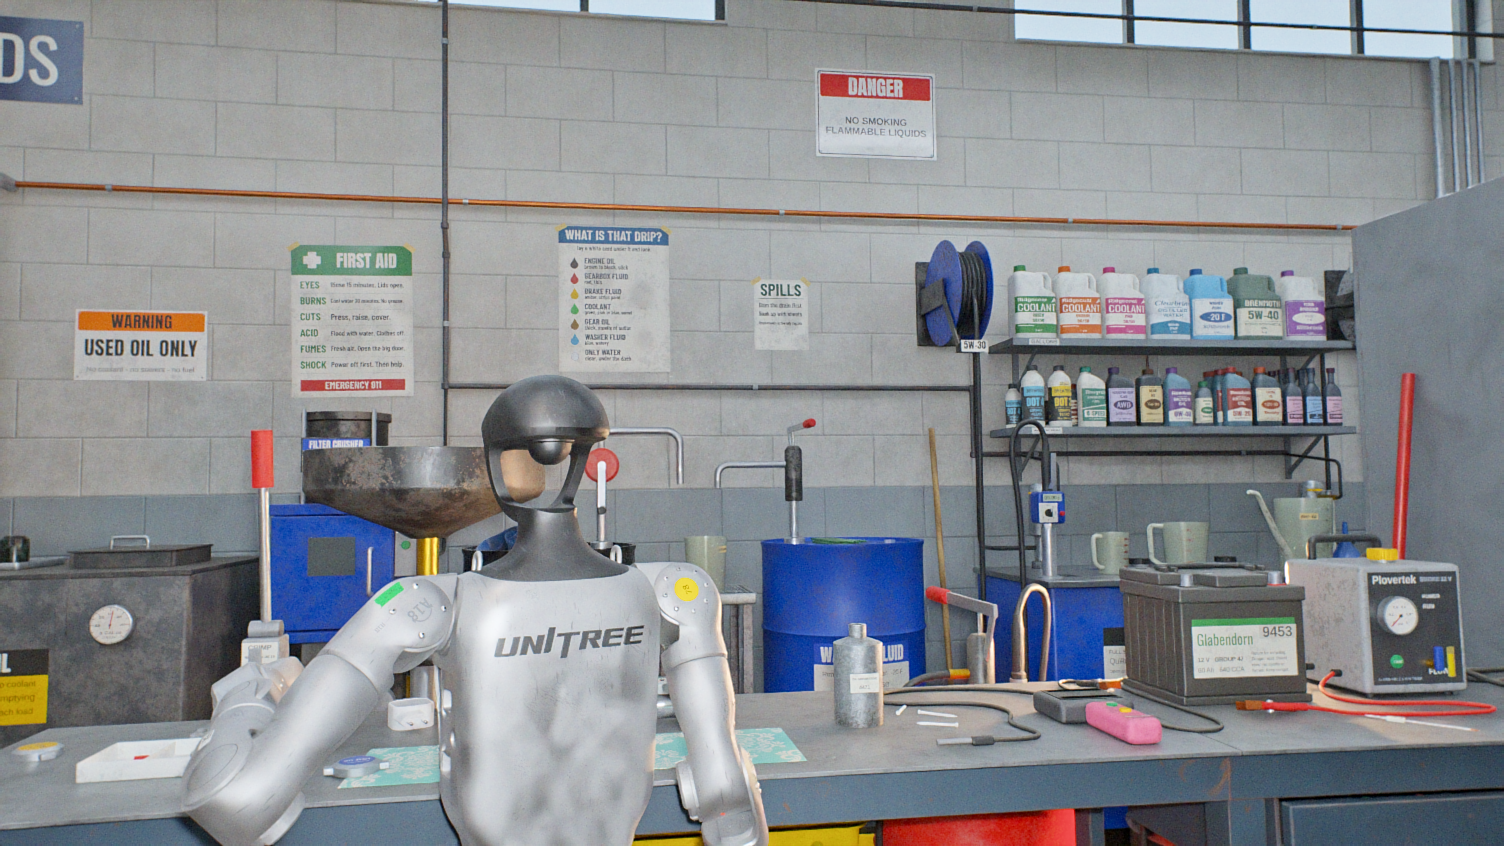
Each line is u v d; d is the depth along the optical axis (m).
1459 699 1.543
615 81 3.915
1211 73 4.313
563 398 0.970
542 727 0.929
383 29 3.793
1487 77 4.515
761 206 3.972
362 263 3.724
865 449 3.971
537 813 0.927
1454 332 2.088
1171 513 4.152
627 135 3.908
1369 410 2.308
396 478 1.564
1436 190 4.392
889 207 4.053
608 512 3.801
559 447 0.999
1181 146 4.269
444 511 1.640
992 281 3.645
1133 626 1.639
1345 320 4.243
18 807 1.087
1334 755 1.294
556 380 0.989
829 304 3.988
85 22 3.636
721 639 1.046
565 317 3.824
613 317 3.852
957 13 4.154
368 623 0.879
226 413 3.618
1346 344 4.037
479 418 3.751
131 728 1.446
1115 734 1.301
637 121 3.918
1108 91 4.234
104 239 3.596
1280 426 3.970
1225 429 3.934
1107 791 1.245
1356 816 1.280
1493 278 2.001
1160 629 1.562
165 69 3.666
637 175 3.904
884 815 1.201
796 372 3.949
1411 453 2.193
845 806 1.194
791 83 4.025
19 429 3.514
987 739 1.272
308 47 3.747
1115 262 4.188
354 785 1.131
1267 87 4.349
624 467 3.821
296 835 1.101
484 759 0.906
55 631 2.828
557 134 3.867
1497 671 1.744
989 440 4.053
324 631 3.136
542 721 0.929
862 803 1.198
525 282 3.811
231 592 3.208
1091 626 3.327
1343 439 4.293
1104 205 4.198
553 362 3.807
